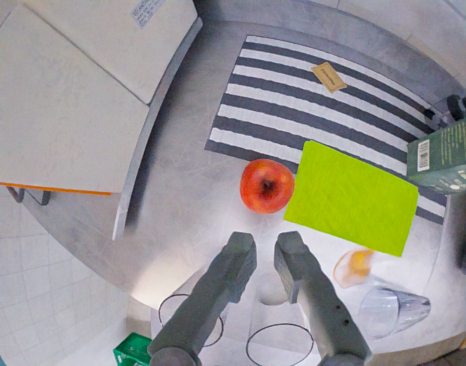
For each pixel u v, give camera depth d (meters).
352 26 0.228
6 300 0.244
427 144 0.197
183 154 0.305
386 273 0.250
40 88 0.091
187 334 0.066
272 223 0.281
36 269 0.442
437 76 0.202
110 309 0.998
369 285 0.253
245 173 0.240
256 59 0.303
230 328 0.275
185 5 0.223
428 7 0.077
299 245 0.112
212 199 0.294
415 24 0.122
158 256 0.298
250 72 0.302
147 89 0.244
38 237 0.464
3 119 0.063
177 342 0.062
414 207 0.249
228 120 0.299
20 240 0.371
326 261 0.267
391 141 0.265
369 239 0.257
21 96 0.074
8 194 0.315
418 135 0.257
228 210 0.290
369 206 0.262
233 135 0.297
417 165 0.222
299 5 0.230
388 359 0.916
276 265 0.124
